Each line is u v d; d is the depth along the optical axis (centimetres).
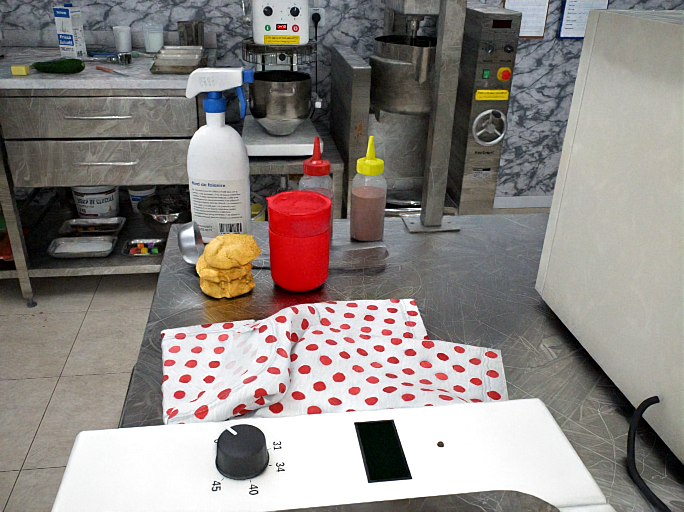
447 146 99.8
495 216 111.8
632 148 62.3
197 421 58.5
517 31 233.3
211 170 92.0
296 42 226.5
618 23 63.8
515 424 42.9
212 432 41.4
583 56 70.7
